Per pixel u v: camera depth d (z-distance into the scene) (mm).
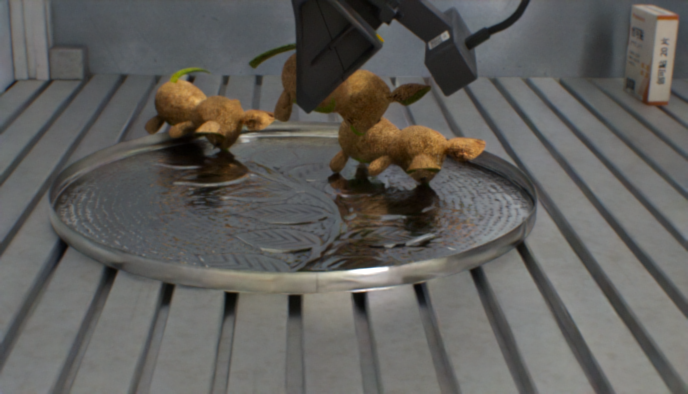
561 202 852
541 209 834
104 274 702
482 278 711
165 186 868
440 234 775
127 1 1253
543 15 1285
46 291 666
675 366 586
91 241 713
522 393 578
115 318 631
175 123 982
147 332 616
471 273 739
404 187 880
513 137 1038
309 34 734
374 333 618
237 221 792
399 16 740
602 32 1295
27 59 1236
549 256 739
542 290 713
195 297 662
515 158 991
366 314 662
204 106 947
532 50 1298
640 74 1193
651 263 736
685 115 1137
